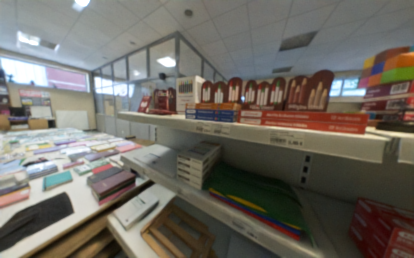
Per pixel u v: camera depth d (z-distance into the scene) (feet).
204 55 10.324
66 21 6.829
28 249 1.548
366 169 1.189
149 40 8.395
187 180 1.482
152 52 10.172
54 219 1.963
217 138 2.088
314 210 1.159
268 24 6.402
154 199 2.569
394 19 5.748
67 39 8.704
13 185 2.611
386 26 6.207
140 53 10.452
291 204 1.054
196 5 5.434
